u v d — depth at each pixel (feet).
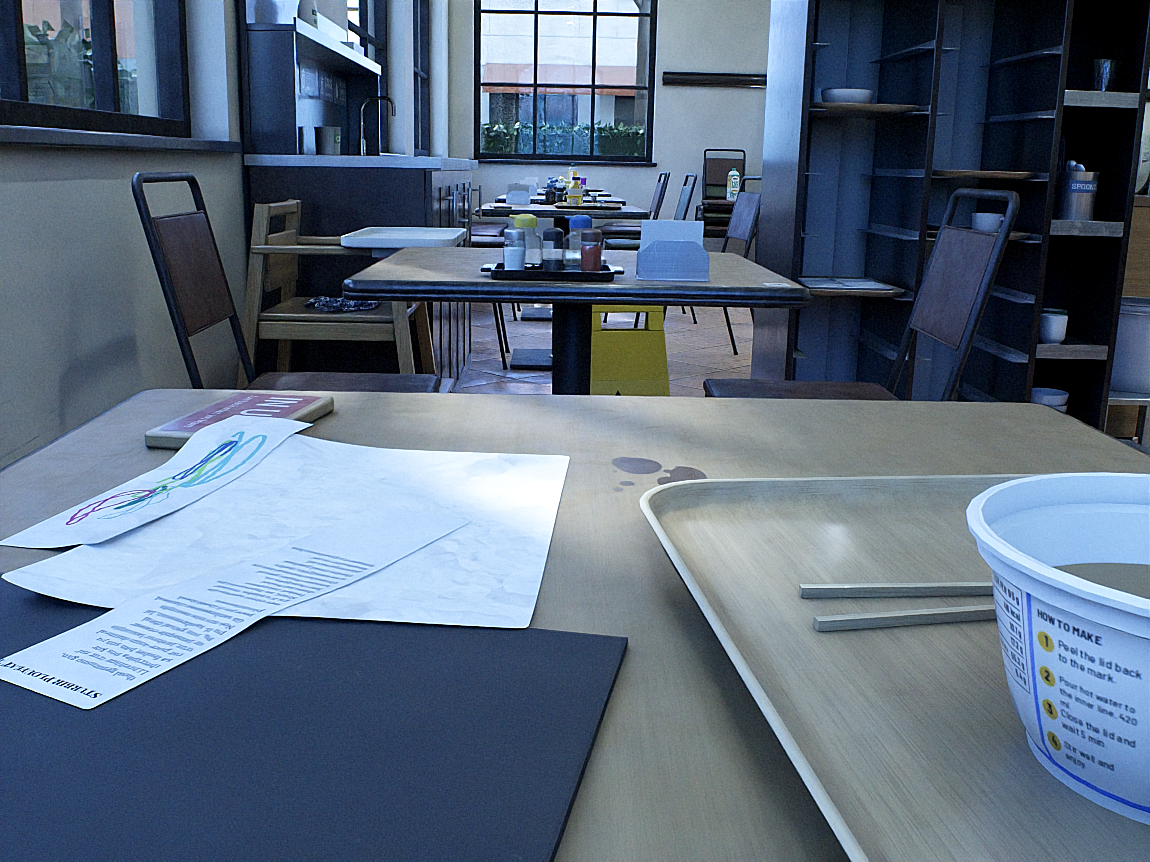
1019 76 9.785
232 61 9.570
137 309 7.486
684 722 1.191
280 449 2.207
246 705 1.177
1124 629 0.902
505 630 1.386
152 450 2.255
